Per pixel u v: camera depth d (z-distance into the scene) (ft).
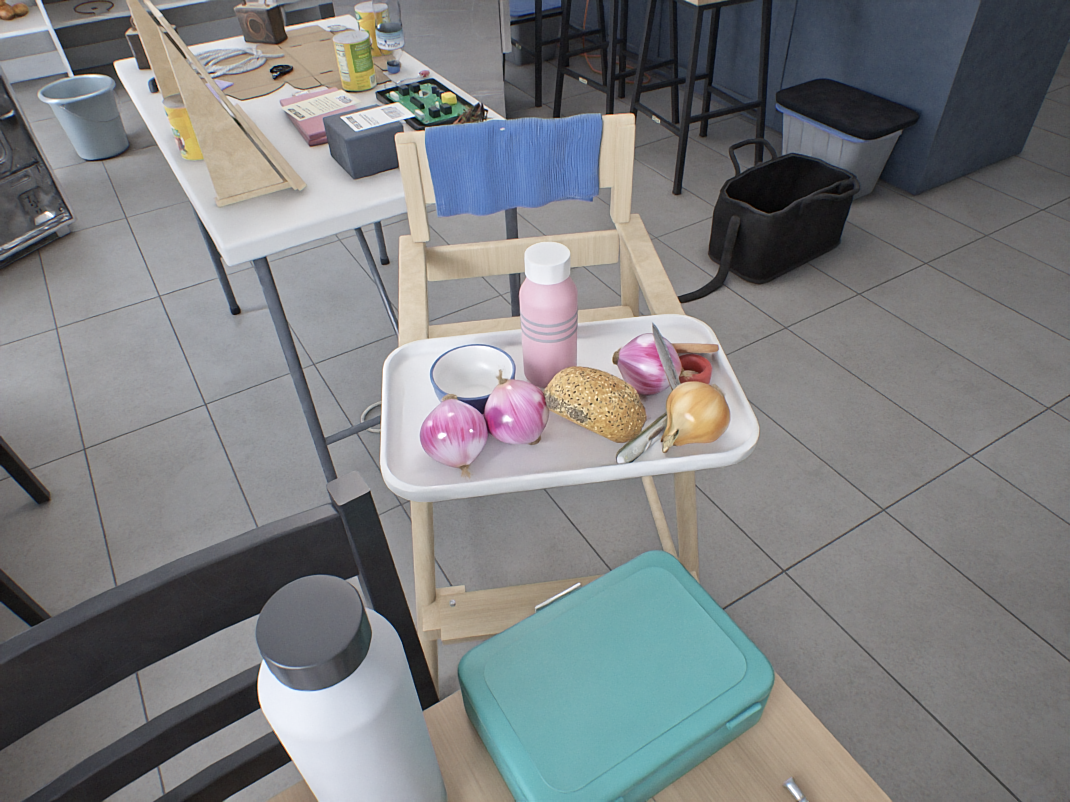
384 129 4.341
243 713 2.240
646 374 2.802
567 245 4.038
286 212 4.166
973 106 8.522
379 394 6.697
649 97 11.422
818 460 5.957
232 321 7.570
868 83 8.960
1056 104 10.756
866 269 7.878
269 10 6.060
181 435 6.398
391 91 5.324
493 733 1.785
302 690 1.244
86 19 11.778
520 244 3.998
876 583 5.126
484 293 7.786
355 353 7.132
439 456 2.610
